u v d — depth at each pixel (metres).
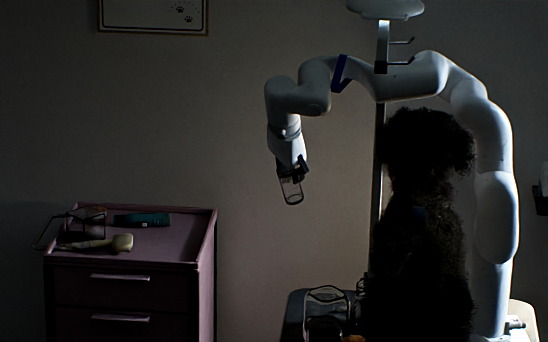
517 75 4.010
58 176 4.269
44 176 4.273
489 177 3.233
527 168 4.112
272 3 4.003
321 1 3.987
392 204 3.046
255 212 4.250
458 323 2.747
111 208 4.236
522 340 3.438
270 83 3.269
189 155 4.202
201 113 4.148
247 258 4.309
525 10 3.937
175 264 3.855
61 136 4.219
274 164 4.186
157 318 3.928
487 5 3.943
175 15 4.035
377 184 3.609
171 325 3.932
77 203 4.240
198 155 4.199
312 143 4.149
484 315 3.400
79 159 4.241
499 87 4.029
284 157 3.411
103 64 4.121
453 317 2.749
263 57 4.066
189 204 4.261
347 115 4.107
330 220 4.235
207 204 4.255
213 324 4.332
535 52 3.980
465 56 4.005
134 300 3.914
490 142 3.235
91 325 3.957
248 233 4.278
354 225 4.234
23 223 4.339
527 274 4.238
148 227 4.117
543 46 3.971
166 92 4.135
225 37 4.054
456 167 3.106
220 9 4.025
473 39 3.984
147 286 3.894
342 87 3.305
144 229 4.103
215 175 4.217
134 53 4.099
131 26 4.060
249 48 4.060
